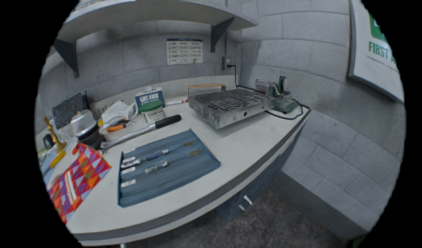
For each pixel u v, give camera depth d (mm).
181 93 637
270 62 618
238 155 206
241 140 248
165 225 85
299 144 612
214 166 169
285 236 451
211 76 710
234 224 633
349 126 301
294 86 543
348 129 307
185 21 439
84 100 231
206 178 159
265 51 611
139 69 437
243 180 152
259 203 792
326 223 361
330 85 351
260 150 217
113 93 388
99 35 186
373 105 152
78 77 196
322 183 467
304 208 596
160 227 81
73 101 174
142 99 364
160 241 422
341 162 350
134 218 79
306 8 240
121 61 348
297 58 457
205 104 266
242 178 154
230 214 400
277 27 454
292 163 687
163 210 103
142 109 276
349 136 304
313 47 348
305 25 313
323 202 439
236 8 541
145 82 489
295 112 412
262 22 512
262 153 208
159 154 191
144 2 157
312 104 477
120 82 394
